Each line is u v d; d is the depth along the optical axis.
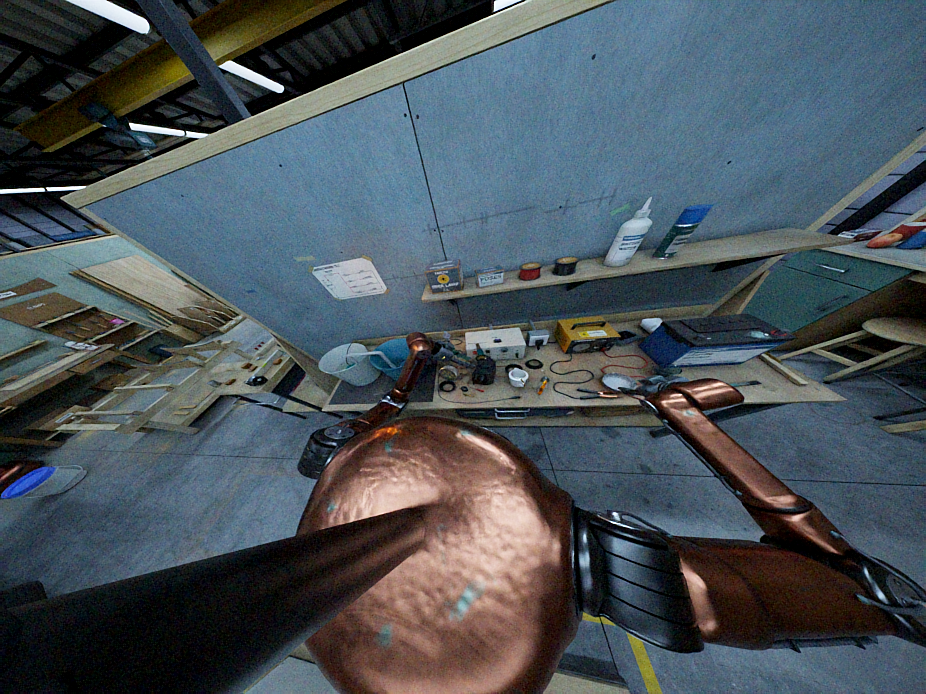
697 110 0.470
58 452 2.453
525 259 0.807
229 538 1.389
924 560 0.822
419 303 1.040
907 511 0.917
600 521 0.253
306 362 1.573
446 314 1.102
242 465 1.798
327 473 0.317
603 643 0.828
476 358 1.008
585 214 0.662
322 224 0.727
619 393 0.780
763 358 0.759
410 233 0.740
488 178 0.594
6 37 1.957
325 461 0.381
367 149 0.553
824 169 0.545
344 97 0.477
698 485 1.117
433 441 0.317
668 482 1.150
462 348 1.163
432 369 1.080
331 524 0.259
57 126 2.225
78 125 2.211
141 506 1.700
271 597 0.080
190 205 0.694
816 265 1.240
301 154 0.568
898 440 1.090
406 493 0.269
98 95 2.021
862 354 1.436
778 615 0.217
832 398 0.631
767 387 0.691
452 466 0.283
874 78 0.424
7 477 2.092
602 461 1.286
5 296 2.674
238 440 2.021
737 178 0.569
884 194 1.285
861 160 0.527
